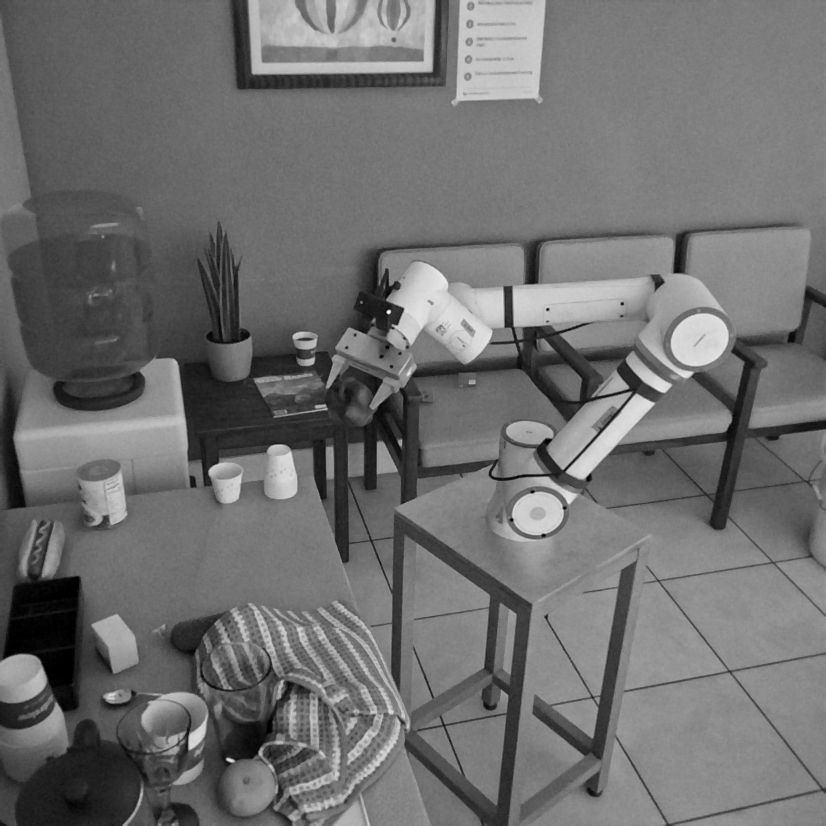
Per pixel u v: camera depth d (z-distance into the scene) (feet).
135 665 4.556
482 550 6.216
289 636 4.593
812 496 11.680
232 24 9.007
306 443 11.408
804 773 7.896
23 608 4.880
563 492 5.656
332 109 9.627
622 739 8.161
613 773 7.837
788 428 10.713
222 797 3.782
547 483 5.640
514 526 5.761
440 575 10.085
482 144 10.222
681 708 8.500
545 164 10.524
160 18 8.820
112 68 8.912
